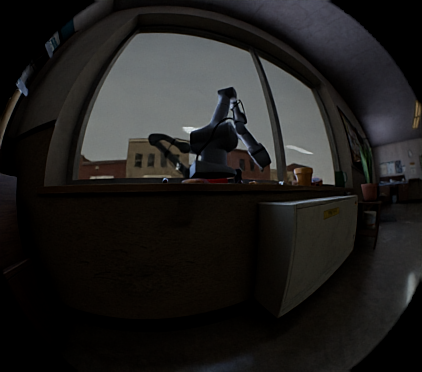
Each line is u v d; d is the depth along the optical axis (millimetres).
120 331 312
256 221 581
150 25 547
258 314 517
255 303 570
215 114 371
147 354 230
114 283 364
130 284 388
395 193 2398
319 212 462
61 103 271
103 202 379
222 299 512
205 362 235
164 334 377
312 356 137
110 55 464
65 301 232
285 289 390
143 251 419
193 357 260
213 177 361
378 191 3523
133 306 377
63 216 307
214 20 614
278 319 444
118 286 368
